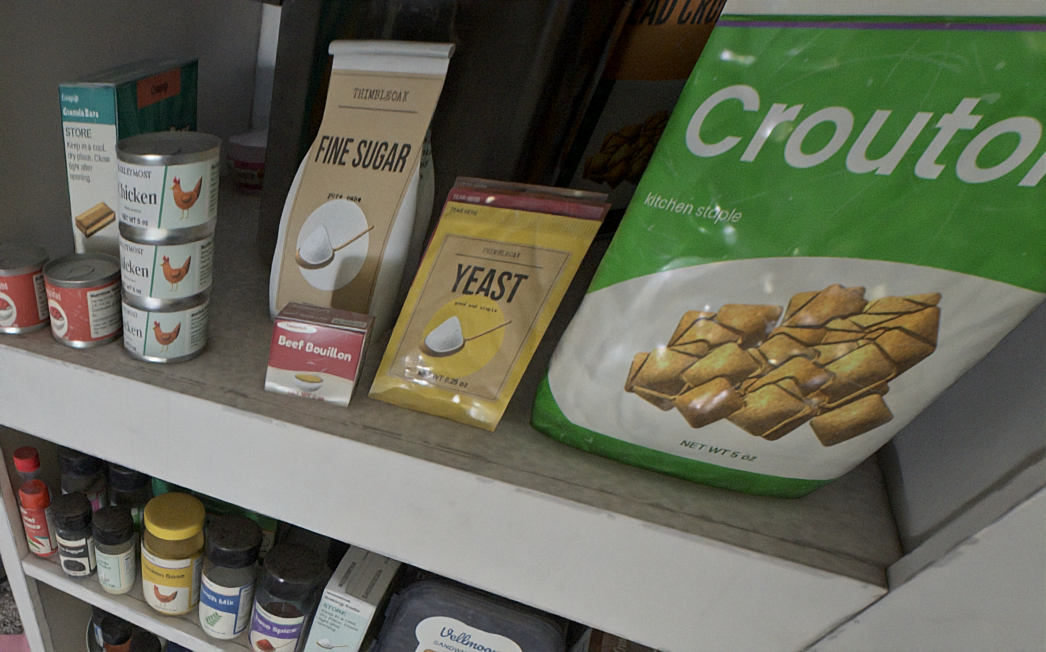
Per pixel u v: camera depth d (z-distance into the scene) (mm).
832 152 234
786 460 296
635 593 340
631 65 486
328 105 393
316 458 393
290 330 377
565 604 368
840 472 297
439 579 492
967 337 242
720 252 262
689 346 283
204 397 413
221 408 407
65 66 498
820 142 235
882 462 337
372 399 402
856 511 311
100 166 437
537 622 458
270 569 517
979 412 287
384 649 538
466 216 351
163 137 390
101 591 678
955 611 268
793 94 234
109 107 407
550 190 339
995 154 215
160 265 393
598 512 321
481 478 343
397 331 383
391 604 522
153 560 582
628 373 306
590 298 309
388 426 380
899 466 323
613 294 297
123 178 368
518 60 386
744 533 303
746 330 268
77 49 501
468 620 478
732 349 274
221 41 662
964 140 217
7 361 490
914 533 292
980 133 215
